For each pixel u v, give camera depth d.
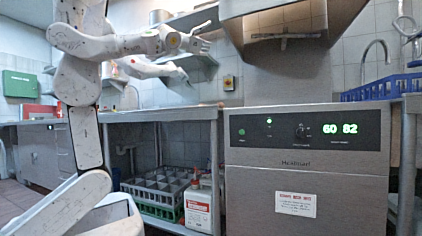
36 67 2.473
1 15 2.089
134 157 1.889
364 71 0.957
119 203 0.827
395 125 0.585
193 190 0.877
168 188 1.066
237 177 0.718
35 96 2.369
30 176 1.704
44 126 1.481
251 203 0.697
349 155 0.546
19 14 2.127
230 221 0.741
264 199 0.674
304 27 1.129
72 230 0.695
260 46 1.199
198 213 0.838
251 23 1.280
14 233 0.459
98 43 0.507
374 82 0.636
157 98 1.703
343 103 0.547
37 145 1.574
